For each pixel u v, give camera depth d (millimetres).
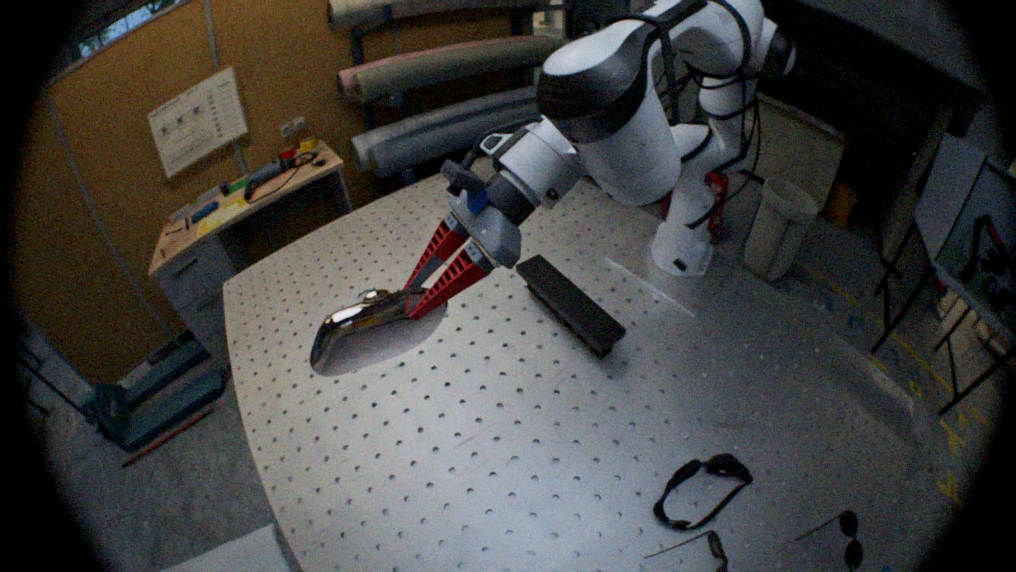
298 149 1744
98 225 853
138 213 1096
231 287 900
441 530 453
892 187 2152
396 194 1254
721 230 2240
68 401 585
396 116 2119
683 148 644
